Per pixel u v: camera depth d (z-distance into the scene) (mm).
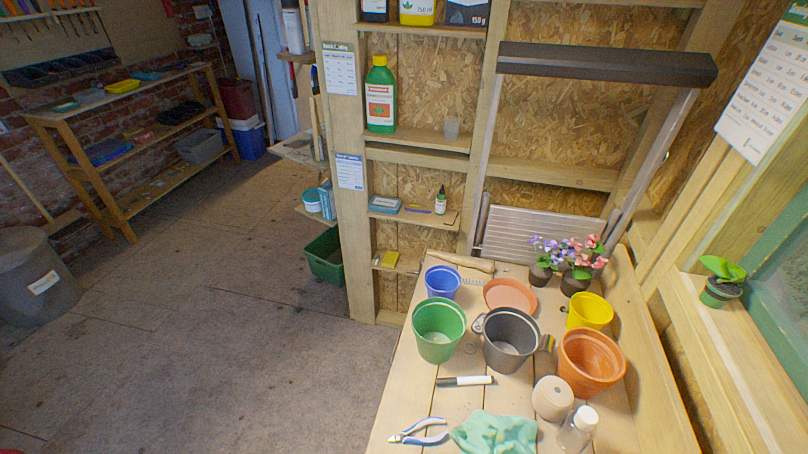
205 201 2830
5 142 1860
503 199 1349
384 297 1896
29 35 1831
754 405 508
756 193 591
